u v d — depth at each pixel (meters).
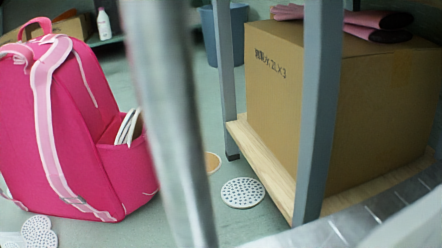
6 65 0.402
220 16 0.580
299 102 0.425
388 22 0.370
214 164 0.745
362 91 0.370
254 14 1.409
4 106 0.444
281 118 0.499
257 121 0.623
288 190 0.480
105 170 0.522
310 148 0.325
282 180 0.504
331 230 0.297
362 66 0.350
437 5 0.287
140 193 0.568
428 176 0.345
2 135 0.480
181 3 0.142
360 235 0.284
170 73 0.152
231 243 0.531
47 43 0.469
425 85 0.414
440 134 0.474
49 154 0.406
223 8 0.573
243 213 0.599
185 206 0.199
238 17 1.295
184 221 0.208
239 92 1.151
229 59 0.631
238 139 0.632
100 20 1.557
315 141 0.318
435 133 0.538
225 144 0.758
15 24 1.700
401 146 0.463
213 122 0.953
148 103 0.162
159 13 0.136
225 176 0.711
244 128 0.670
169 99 0.159
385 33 0.390
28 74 0.408
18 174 0.532
